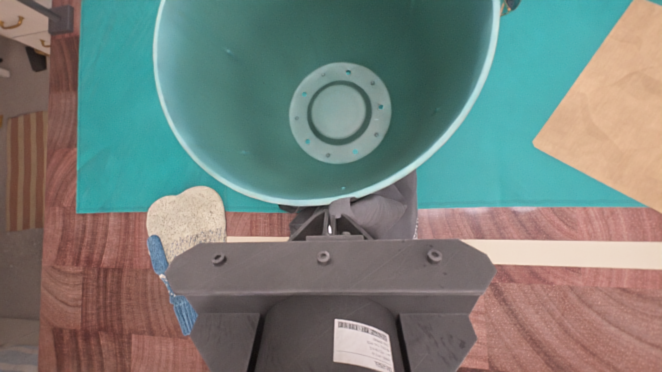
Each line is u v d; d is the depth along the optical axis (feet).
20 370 3.344
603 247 1.196
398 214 1.150
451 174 1.342
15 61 5.883
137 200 1.726
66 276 1.814
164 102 0.784
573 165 1.231
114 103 1.807
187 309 1.495
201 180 1.637
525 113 1.288
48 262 1.853
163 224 1.641
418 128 1.091
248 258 0.300
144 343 1.660
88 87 1.862
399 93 1.334
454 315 0.333
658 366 1.135
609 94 1.218
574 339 1.201
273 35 1.243
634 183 1.180
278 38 1.271
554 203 1.243
